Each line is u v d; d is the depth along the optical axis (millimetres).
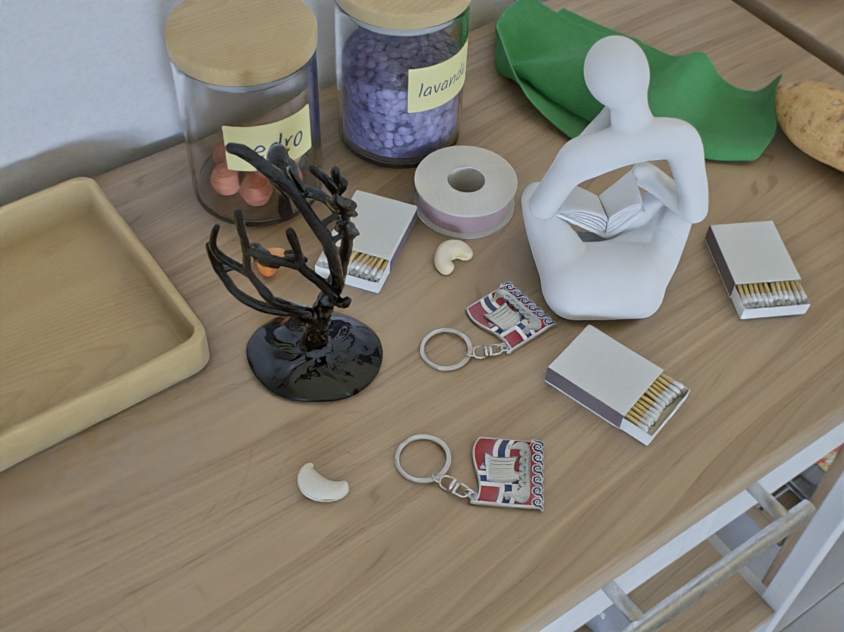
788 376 634
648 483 582
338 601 530
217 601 528
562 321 656
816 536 1042
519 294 665
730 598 1166
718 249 684
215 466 579
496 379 625
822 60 870
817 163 762
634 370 615
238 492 569
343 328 634
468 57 830
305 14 637
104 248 675
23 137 688
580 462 589
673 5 888
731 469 589
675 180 613
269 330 635
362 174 737
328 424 600
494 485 574
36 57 656
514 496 568
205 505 563
